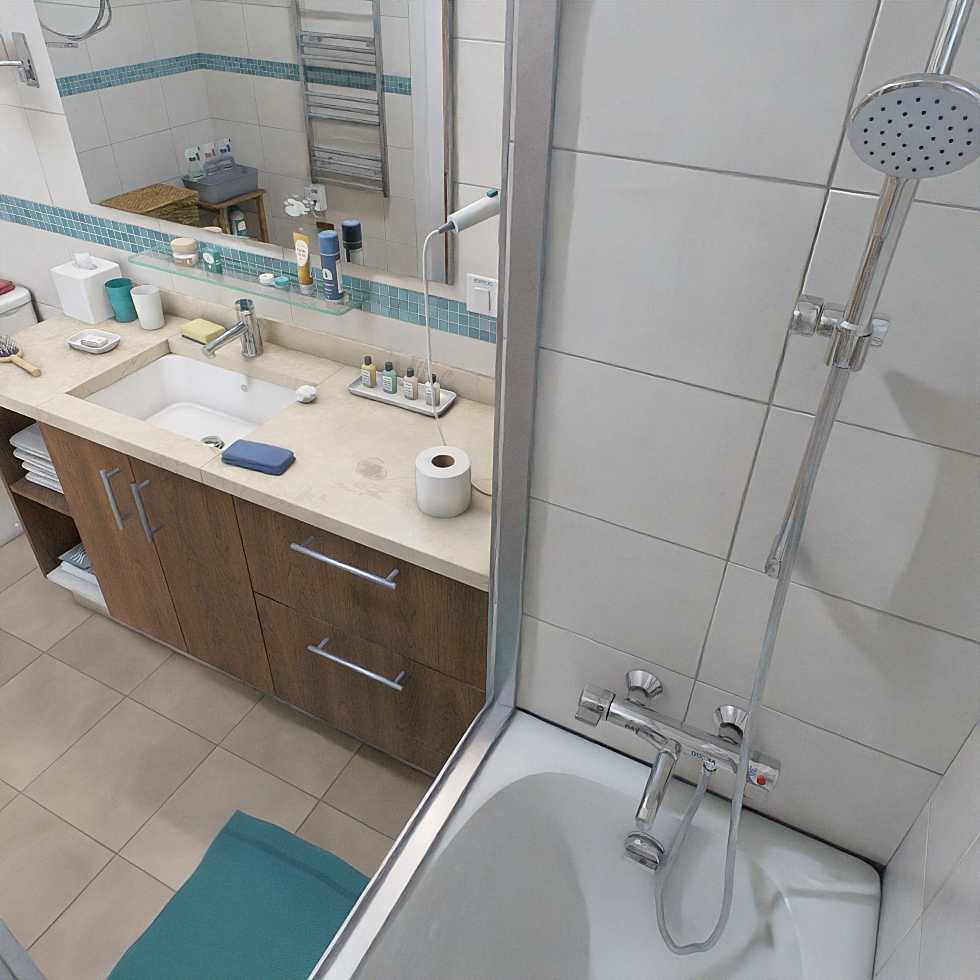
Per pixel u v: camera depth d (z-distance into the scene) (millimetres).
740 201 836
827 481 960
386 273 1771
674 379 984
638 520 1128
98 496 1899
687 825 1300
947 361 824
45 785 1968
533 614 1342
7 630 2376
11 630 2377
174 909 1723
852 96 742
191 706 2166
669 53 794
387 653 1670
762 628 1126
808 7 721
